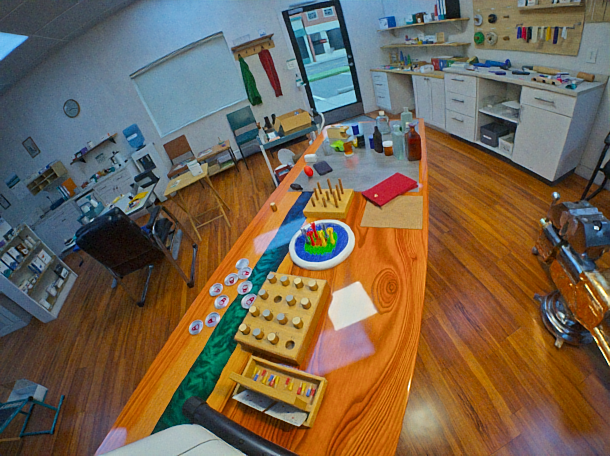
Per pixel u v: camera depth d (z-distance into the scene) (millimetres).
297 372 545
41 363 1760
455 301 1279
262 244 1015
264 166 3593
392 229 861
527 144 1652
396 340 564
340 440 423
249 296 819
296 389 537
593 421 551
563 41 1207
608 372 638
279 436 460
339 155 1429
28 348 1999
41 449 1049
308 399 511
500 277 1266
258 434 473
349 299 703
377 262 773
